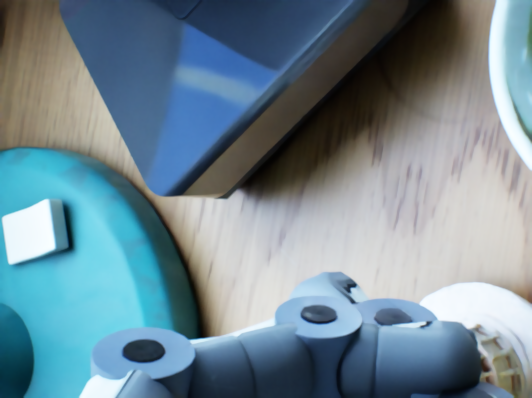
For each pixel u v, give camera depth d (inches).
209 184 14.83
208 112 14.39
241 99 14.08
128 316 16.25
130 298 16.25
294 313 8.72
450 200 14.48
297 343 8.42
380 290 15.00
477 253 14.25
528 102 13.17
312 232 15.62
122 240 16.44
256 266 16.13
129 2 15.43
